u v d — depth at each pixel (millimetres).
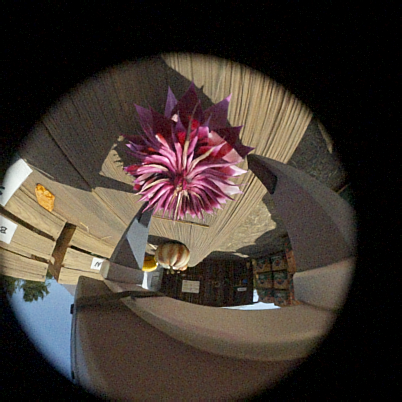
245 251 3056
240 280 3956
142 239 72
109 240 322
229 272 4349
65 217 165
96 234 273
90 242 278
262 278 3198
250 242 2219
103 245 349
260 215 1176
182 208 65
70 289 1292
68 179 59
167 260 195
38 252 83
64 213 141
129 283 54
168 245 204
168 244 207
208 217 113
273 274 2660
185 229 153
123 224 165
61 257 167
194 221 127
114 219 149
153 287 4638
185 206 67
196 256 349
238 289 3827
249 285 3801
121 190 84
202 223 129
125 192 87
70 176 56
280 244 2034
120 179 71
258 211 1112
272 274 2810
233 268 4412
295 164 339
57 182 57
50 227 121
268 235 1686
